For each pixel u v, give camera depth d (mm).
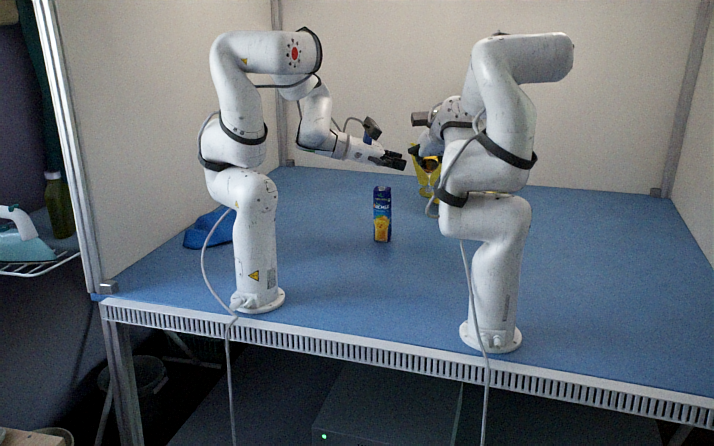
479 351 1205
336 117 2340
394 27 2160
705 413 1071
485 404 1146
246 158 1231
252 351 2279
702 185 1728
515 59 1025
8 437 1419
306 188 2182
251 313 1341
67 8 1289
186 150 1777
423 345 1225
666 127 2022
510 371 1151
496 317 1187
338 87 2296
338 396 1846
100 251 1415
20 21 1708
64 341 2109
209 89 1870
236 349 2702
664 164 2063
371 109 2288
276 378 2123
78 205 1359
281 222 1864
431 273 1529
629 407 1107
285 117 2395
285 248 1677
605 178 2132
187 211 1816
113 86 1447
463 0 2064
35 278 1951
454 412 1781
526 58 1025
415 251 1657
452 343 1231
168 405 2352
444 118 1393
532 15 2020
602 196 2092
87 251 1401
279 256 1627
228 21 1945
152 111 1602
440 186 1105
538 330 1280
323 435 1718
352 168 2395
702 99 1831
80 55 1336
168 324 1364
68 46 1300
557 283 1482
